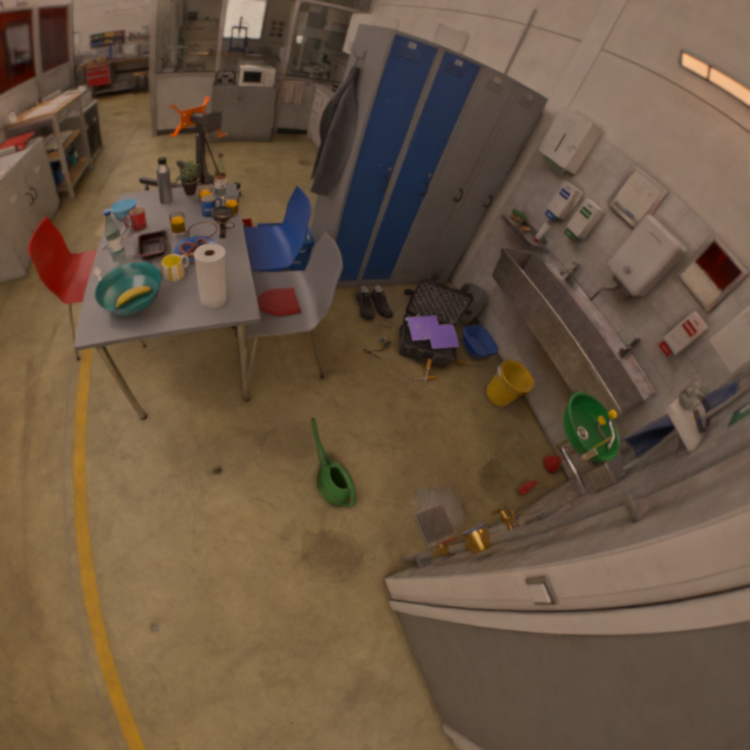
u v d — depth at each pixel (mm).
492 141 1758
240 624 1181
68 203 2313
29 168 1550
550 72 1495
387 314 2440
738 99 613
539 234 1951
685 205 1102
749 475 291
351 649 1240
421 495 1779
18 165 1383
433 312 2371
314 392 1960
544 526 726
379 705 1101
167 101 3165
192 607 1157
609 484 988
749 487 265
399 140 1611
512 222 2069
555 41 1344
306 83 3727
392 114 1456
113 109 4037
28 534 1018
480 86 1397
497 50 1766
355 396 2024
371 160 1679
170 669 962
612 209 1498
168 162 3097
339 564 1462
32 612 832
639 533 423
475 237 2607
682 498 426
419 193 1993
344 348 2207
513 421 2267
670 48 772
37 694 611
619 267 1419
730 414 673
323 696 1079
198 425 1643
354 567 1472
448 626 954
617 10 879
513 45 1629
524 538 956
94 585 1041
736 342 1016
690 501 388
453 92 1408
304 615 1283
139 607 1071
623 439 1297
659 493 546
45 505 1130
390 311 2449
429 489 1812
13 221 1476
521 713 617
